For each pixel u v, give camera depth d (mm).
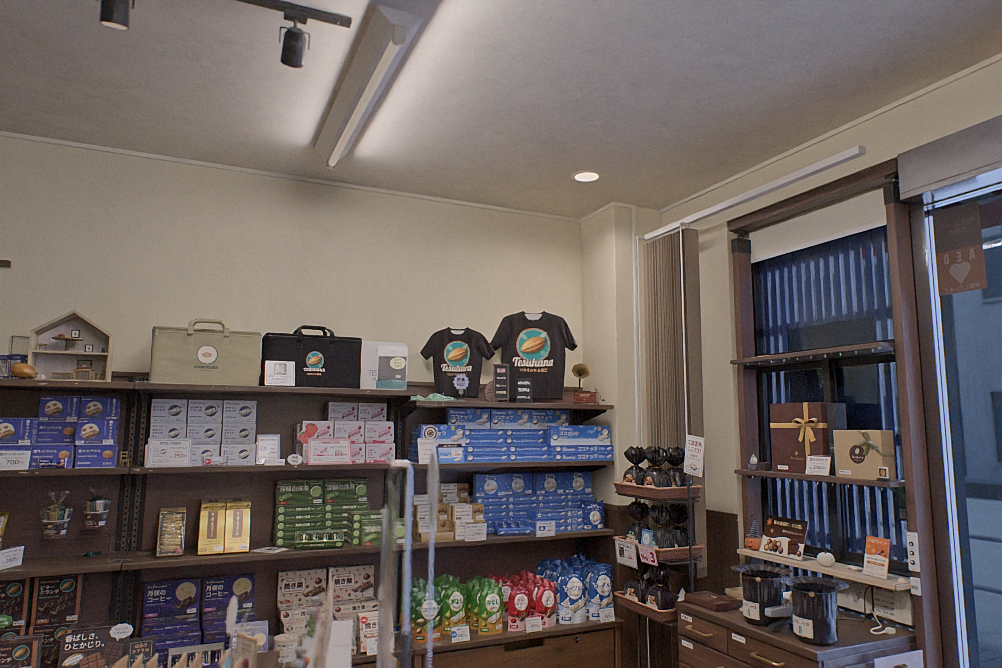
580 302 4174
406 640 1215
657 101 2700
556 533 3541
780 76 2503
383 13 2091
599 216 4048
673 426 3473
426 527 3348
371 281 3636
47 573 2602
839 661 2354
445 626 3297
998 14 2122
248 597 3132
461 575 3633
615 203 3903
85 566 2658
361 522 3155
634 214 3953
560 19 2160
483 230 3953
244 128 2965
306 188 3549
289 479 3266
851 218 2984
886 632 2544
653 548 3076
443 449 3353
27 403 2916
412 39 2276
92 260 3100
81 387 2686
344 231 3607
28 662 2545
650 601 3123
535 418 3715
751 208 3381
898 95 2641
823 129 2945
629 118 2850
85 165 3133
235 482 3222
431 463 1488
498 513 3582
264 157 3285
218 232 3341
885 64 2417
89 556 2835
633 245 3926
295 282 3469
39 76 2531
